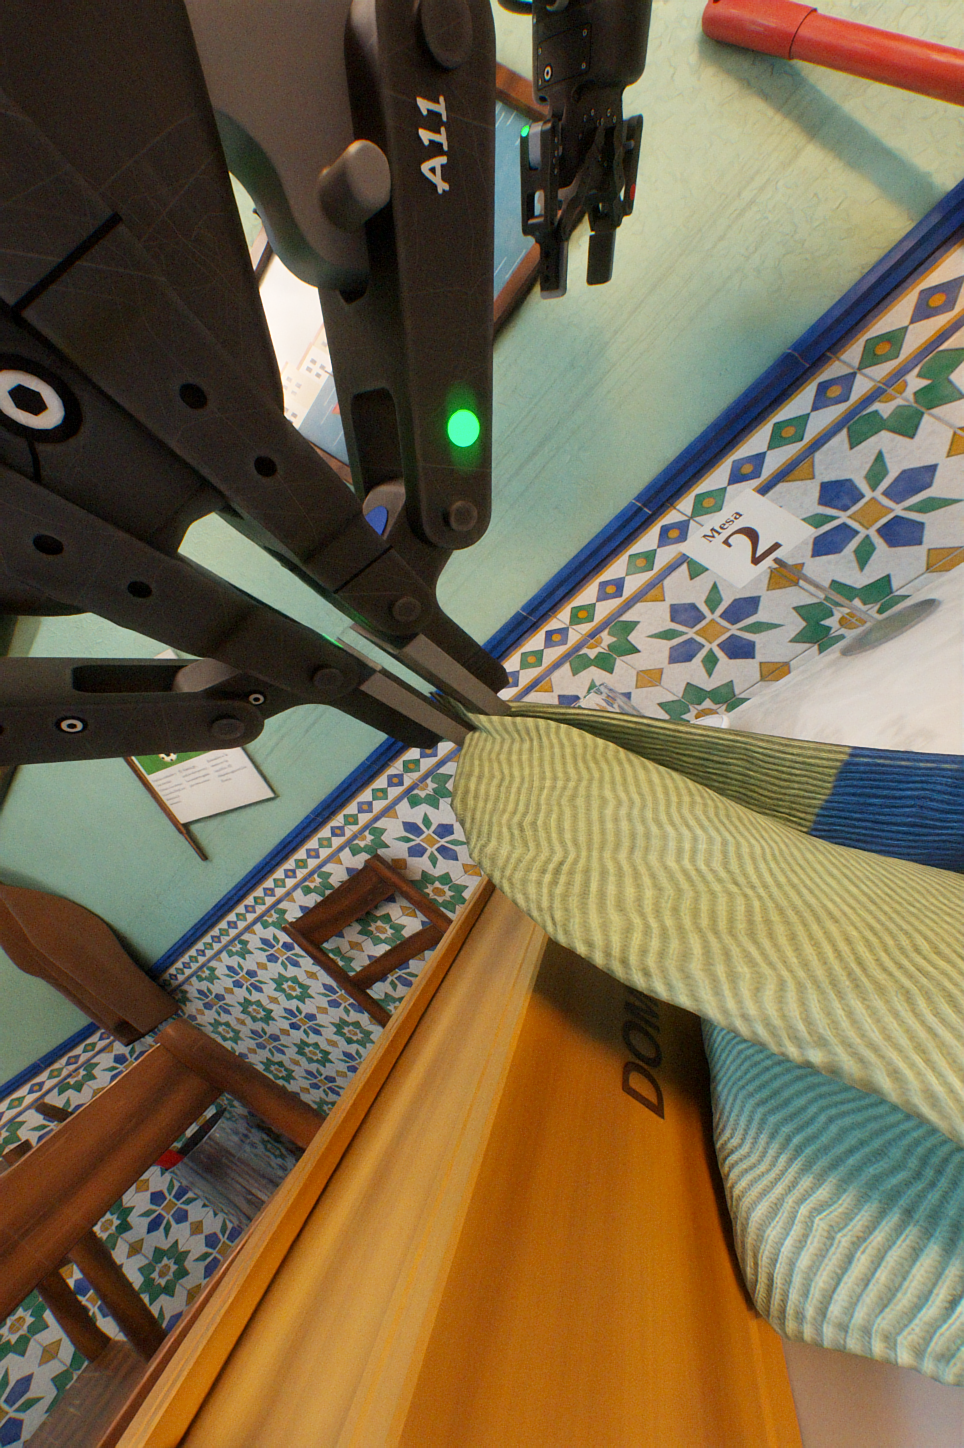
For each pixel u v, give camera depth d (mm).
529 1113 77
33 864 1375
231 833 1057
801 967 59
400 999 1086
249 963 1221
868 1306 58
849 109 431
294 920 1100
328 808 930
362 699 96
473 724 109
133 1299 646
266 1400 64
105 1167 396
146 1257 1226
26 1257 347
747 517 291
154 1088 440
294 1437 56
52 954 1320
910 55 379
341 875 998
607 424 572
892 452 504
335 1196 93
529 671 713
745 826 84
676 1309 65
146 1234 1255
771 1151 77
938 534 517
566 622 671
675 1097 96
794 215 464
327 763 898
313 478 58
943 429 486
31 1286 339
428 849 899
